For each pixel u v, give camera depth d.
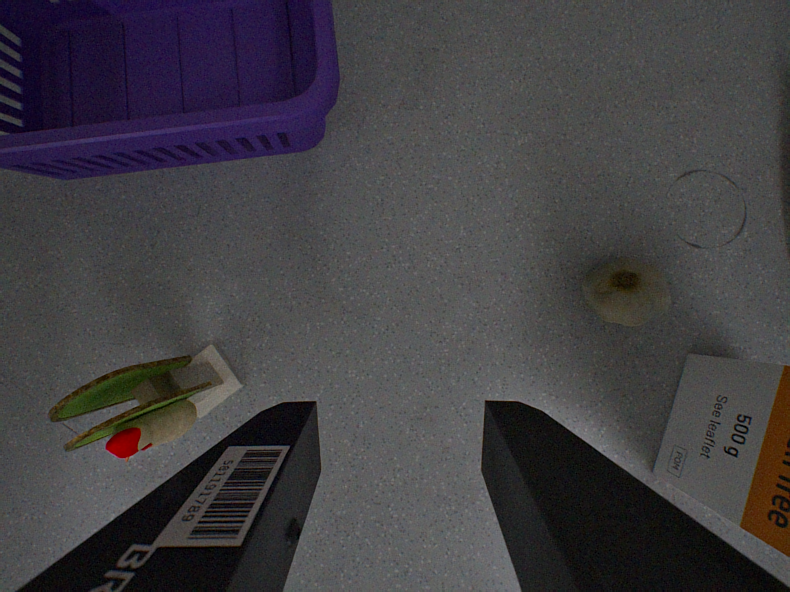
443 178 0.241
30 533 0.226
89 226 0.243
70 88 0.249
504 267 0.235
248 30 0.251
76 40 0.253
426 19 0.251
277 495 0.064
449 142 0.243
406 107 0.246
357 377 0.231
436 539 0.221
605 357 0.229
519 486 0.067
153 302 0.238
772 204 0.235
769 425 0.167
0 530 0.227
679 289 0.231
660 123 0.241
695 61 0.244
